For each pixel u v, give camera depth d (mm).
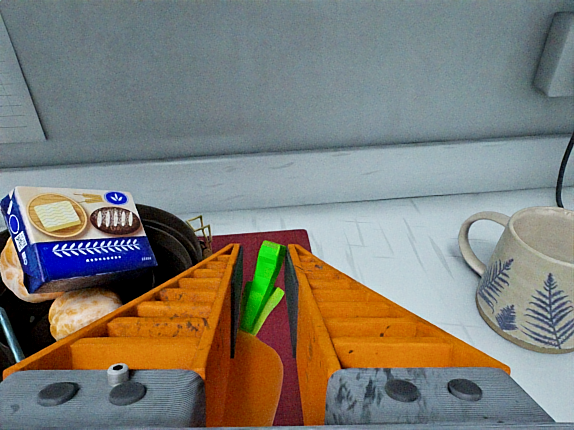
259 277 146
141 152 510
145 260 356
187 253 387
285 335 381
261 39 451
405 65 484
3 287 391
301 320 102
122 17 426
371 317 92
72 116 477
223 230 516
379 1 442
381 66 481
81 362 70
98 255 322
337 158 522
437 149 530
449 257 468
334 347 72
